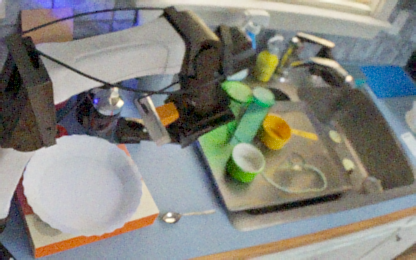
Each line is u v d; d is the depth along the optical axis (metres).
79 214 0.833
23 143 0.544
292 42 1.053
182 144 0.716
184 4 0.989
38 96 0.476
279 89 1.146
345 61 1.270
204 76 0.541
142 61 0.506
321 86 1.168
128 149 0.998
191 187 0.944
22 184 0.872
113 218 0.829
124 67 0.508
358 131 1.232
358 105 1.213
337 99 1.231
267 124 1.041
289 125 0.993
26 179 0.835
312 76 1.173
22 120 0.505
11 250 0.852
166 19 0.513
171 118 0.665
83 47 0.494
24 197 0.856
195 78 0.565
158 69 0.522
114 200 0.852
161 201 0.922
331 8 1.072
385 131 1.102
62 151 0.897
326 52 1.085
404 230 1.187
